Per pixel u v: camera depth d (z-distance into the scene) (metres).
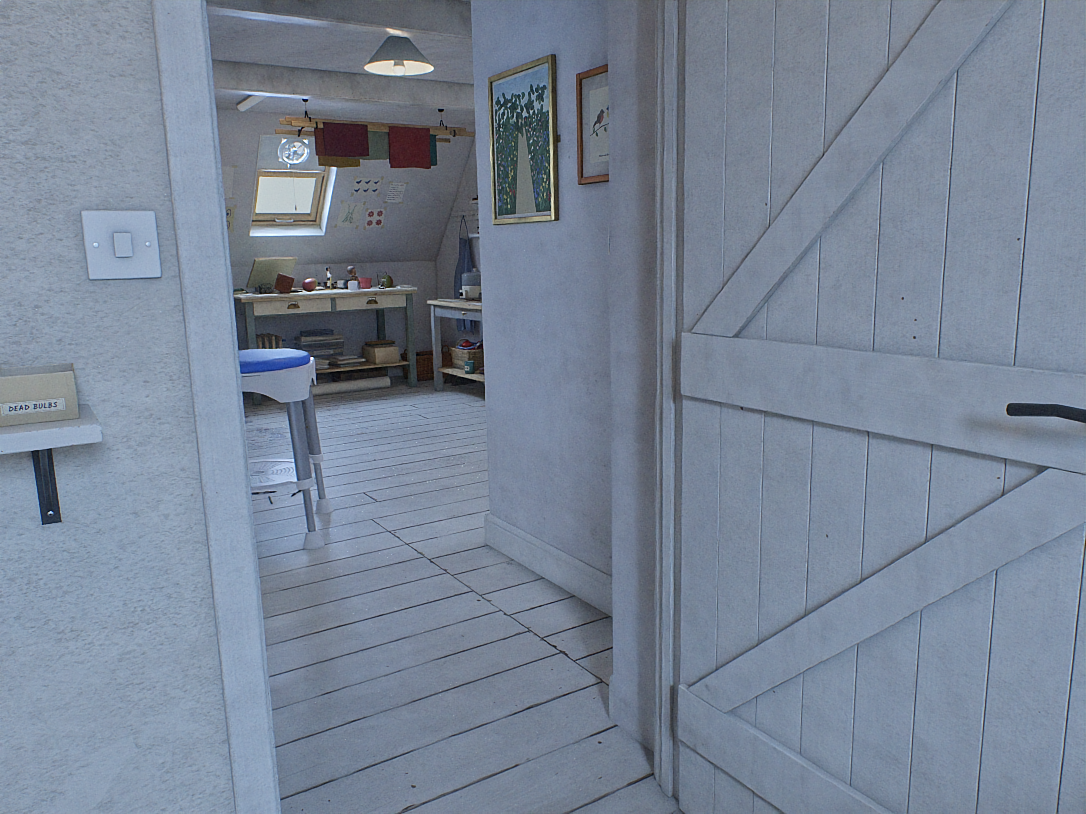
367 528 3.690
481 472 4.570
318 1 3.252
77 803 1.143
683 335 1.577
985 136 1.075
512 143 2.929
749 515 1.513
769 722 1.535
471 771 1.958
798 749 1.482
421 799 1.862
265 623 2.765
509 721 2.161
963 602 1.179
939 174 1.133
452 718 2.181
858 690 1.354
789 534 1.438
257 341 6.860
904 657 1.273
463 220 7.608
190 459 1.157
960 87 1.094
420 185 7.436
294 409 3.381
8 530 1.051
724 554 1.581
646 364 1.859
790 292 1.372
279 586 3.070
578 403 2.799
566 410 2.866
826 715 1.417
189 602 1.185
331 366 7.252
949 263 1.136
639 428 1.908
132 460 1.117
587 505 2.828
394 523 3.749
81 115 1.028
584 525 2.858
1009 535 1.095
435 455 4.971
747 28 1.381
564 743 2.060
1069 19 0.976
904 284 1.197
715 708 1.633
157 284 1.102
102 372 1.082
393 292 7.202
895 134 1.163
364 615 2.809
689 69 1.504
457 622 2.742
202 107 1.085
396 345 8.140
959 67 1.092
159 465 1.136
